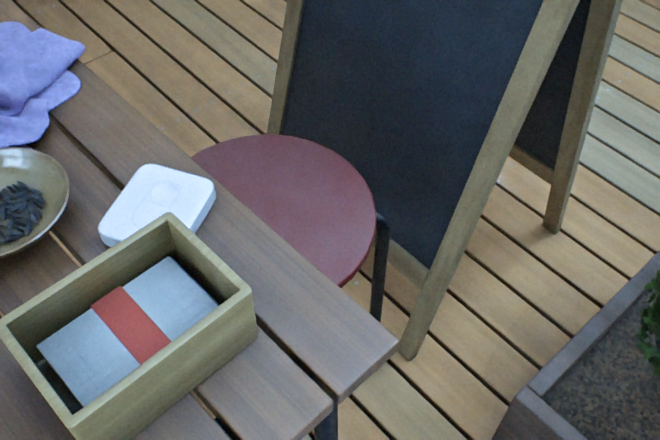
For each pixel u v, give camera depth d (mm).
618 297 842
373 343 462
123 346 422
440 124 990
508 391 1210
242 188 906
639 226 1452
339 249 845
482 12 871
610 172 1551
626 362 825
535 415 746
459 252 1049
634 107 1692
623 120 1664
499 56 876
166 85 1721
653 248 1416
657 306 669
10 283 488
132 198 520
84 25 1876
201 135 1609
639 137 1625
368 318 474
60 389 432
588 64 986
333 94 1137
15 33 670
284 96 1225
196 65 1772
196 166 563
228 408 431
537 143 1249
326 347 459
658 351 653
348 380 444
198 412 429
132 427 409
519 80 860
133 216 509
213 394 437
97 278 436
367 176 1149
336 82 1121
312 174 924
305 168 931
